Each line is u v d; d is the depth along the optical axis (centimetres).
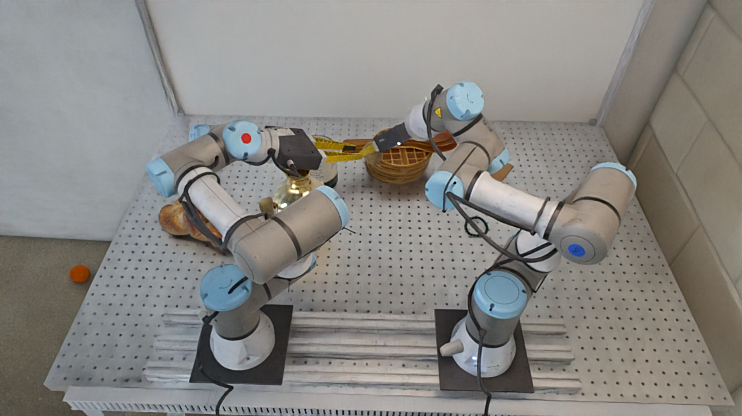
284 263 72.3
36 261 231.9
